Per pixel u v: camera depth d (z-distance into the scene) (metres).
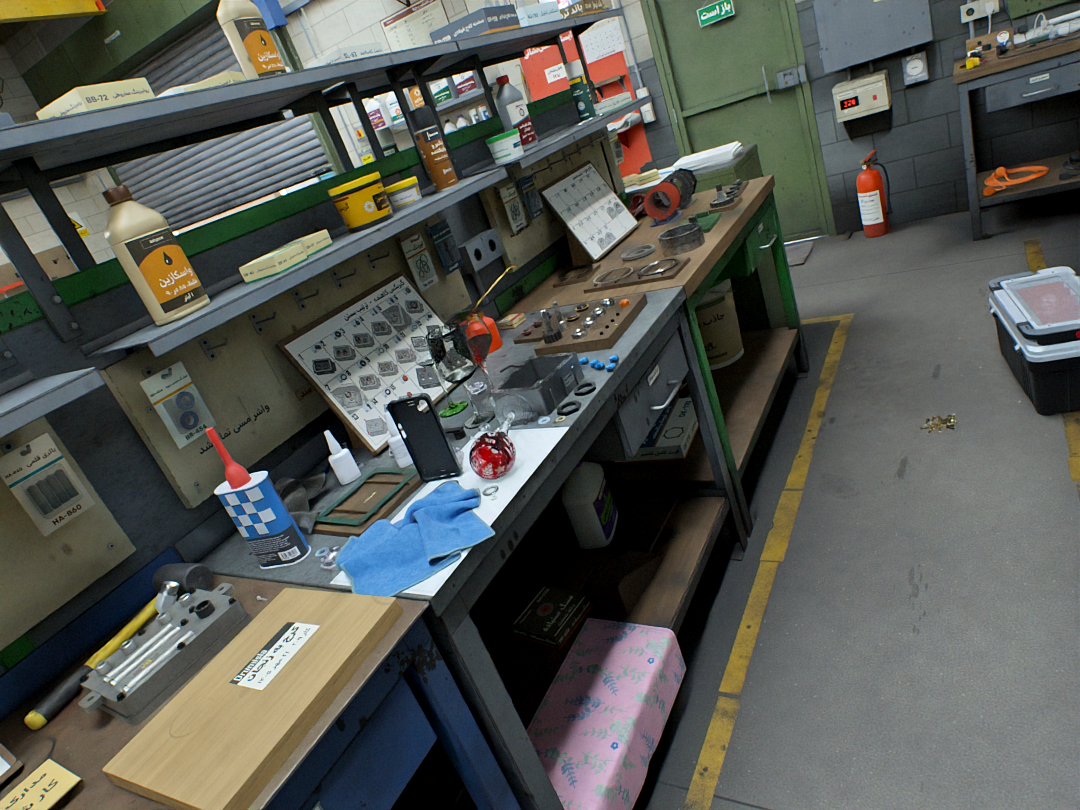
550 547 2.147
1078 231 3.425
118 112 1.096
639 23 4.548
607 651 1.679
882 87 3.923
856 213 4.508
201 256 1.413
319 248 1.451
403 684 0.946
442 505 1.140
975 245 3.699
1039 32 3.294
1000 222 3.869
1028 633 1.594
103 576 1.216
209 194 7.216
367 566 1.088
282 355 1.513
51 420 1.168
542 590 1.916
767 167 4.662
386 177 1.868
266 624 1.011
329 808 0.833
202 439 1.348
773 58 4.329
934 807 1.336
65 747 0.954
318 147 6.238
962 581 1.785
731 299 2.827
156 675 0.966
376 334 1.659
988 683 1.520
